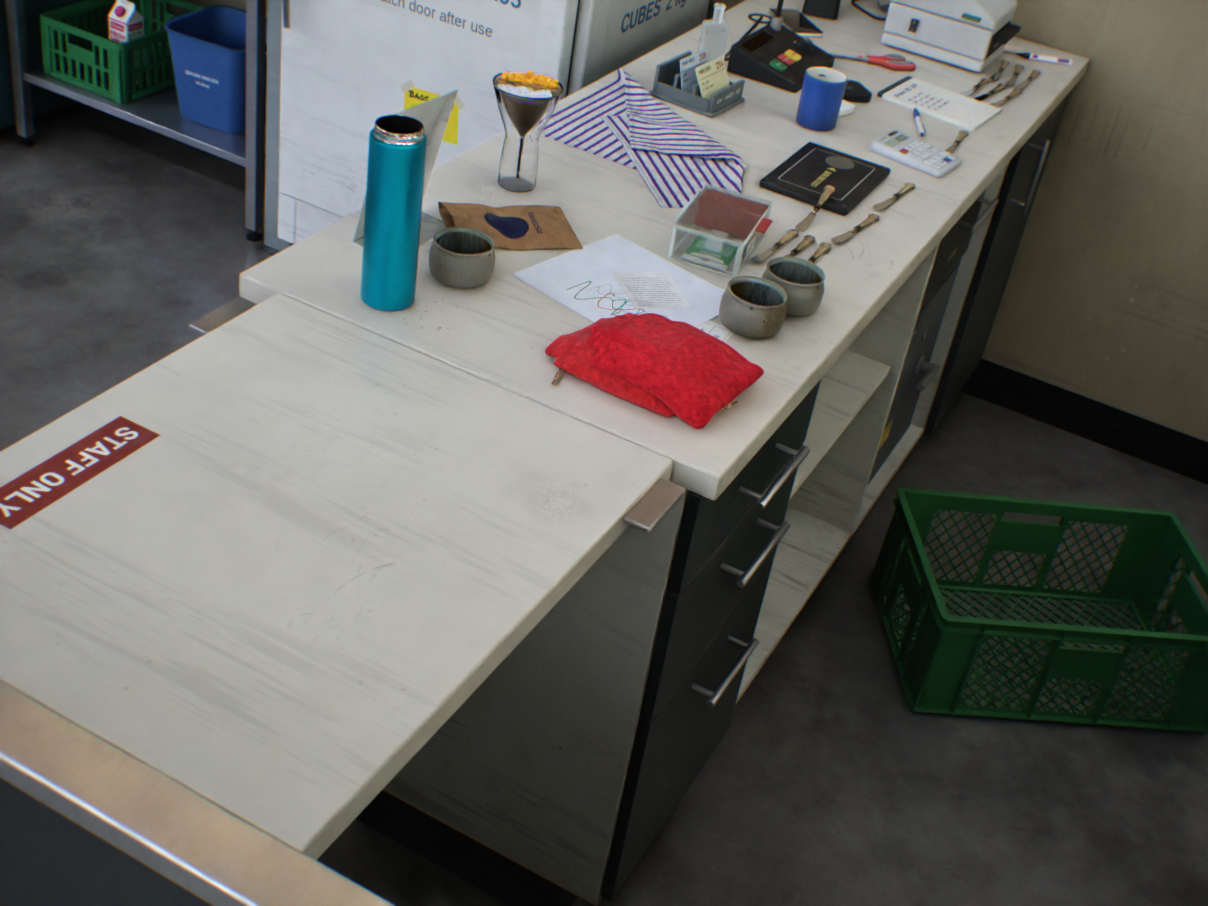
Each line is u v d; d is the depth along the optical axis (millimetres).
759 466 2007
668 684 2011
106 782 968
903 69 3070
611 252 2198
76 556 1481
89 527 1520
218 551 1518
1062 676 2800
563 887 2246
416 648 1441
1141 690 2970
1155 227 3447
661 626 1913
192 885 929
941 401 3413
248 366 1809
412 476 1671
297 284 1990
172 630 1414
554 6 3079
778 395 1930
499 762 2187
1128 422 3689
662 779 2211
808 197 2441
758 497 1938
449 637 1461
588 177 2411
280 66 3683
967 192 2586
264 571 1502
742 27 3161
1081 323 3636
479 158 2411
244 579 1488
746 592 2247
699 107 2708
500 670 2096
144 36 4039
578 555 1596
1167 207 3413
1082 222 3523
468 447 1734
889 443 3269
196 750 1295
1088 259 3556
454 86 3288
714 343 1896
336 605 1476
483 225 2172
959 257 3078
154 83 4150
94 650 1377
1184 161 3350
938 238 2462
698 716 2275
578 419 1822
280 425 1716
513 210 2256
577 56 3176
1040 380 3753
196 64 3913
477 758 2207
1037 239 3595
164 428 1679
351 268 2048
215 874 921
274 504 1594
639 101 2707
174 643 1400
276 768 1291
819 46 3130
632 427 1818
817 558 2991
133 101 4089
